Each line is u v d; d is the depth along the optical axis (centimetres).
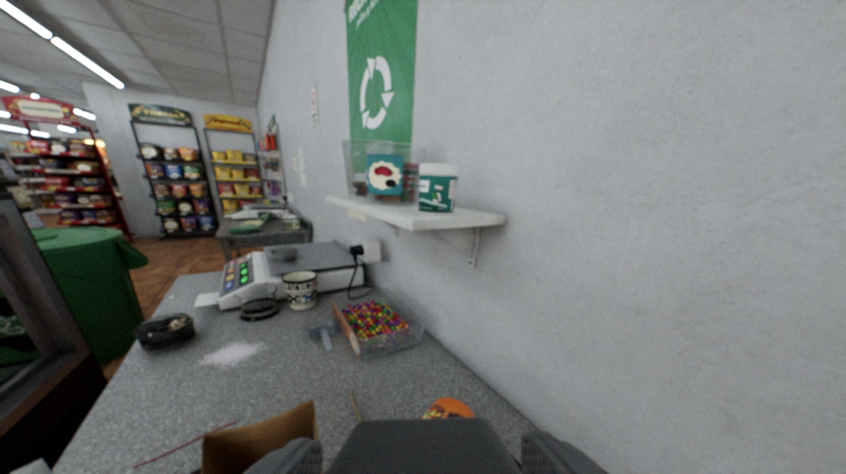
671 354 25.5
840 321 17.6
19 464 71.9
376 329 60.3
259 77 288.3
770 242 19.5
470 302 49.6
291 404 42.7
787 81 17.9
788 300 19.2
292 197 205.7
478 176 42.9
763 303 20.2
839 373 17.9
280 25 159.2
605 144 27.3
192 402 42.3
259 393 44.6
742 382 21.8
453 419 6.3
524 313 39.4
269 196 469.8
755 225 20.0
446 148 48.5
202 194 405.8
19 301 82.2
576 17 27.8
